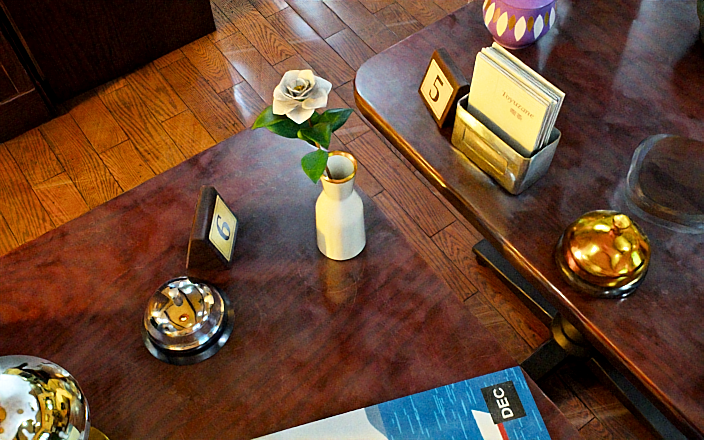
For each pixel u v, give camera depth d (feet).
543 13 2.571
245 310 2.168
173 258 2.272
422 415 1.962
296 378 2.049
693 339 2.095
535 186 2.396
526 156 2.260
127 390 2.042
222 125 5.305
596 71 2.669
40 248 2.301
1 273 2.255
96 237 2.319
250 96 5.456
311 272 2.235
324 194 2.062
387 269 2.235
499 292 4.520
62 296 2.207
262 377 2.053
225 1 6.030
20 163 5.142
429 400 1.984
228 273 2.238
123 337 2.129
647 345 2.086
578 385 4.188
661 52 2.711
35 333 2.143
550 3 2.545
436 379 2.040
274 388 2.035
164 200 2.393
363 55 5.668
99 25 5.162
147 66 5.640
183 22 5.587
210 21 5.741
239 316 2.158
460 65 2.702
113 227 2.339
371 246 2.282
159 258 2.273
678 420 2.015
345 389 2.029
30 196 4.987
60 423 1.518
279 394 2.025
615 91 2.614
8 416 1.459
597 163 2.442
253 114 5.358
